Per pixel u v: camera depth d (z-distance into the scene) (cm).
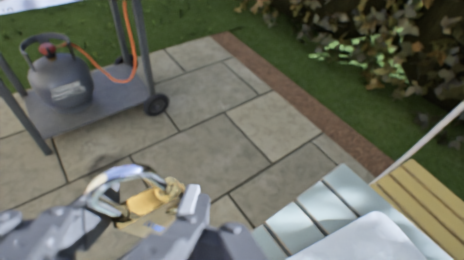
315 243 40.6
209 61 199.1
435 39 152.1
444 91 143.9
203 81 182.5
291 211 47.5
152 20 233.3
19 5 81.7
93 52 188.9
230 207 123.2
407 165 89.9
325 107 176.7
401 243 41.6
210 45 213.9
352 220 47.2
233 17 250.0
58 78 120.1
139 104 147.7
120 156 136.5
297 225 45.8
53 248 9.0
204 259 10.3
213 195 126.5
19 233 8.5
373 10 163.1
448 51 136.5
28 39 118.6
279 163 142.2
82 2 245.2
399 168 88.8
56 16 224.4
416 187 84.2
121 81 137.0
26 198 117.5
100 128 147.5
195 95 172.4
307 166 142.4
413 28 149.0
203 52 206.3
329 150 151.1
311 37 208.1
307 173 139.4
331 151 150.8
